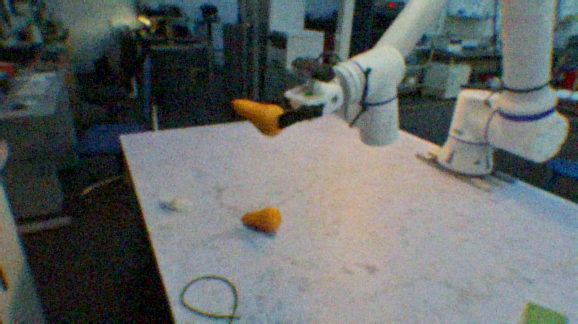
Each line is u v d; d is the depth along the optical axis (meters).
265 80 3.876
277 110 0.723
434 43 5.596
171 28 5.685
